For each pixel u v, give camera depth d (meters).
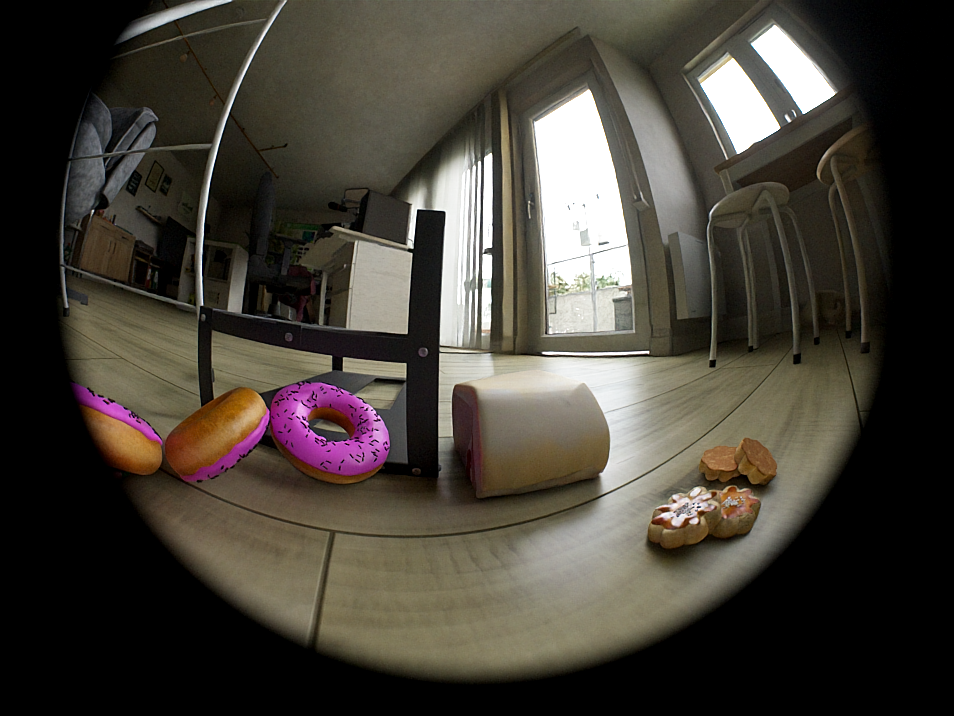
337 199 4.661
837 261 0.437
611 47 1.648
